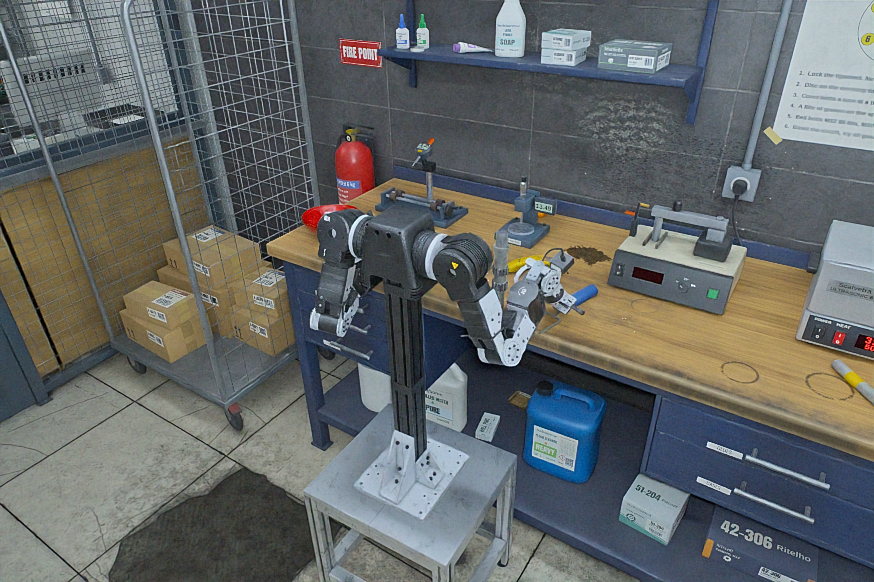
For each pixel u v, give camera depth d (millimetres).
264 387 2743
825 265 1331
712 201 1821
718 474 1425
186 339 2615
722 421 1357
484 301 1252
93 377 2832
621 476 2003
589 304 1609
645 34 1721
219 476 2302
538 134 2039
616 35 1765
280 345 2623
